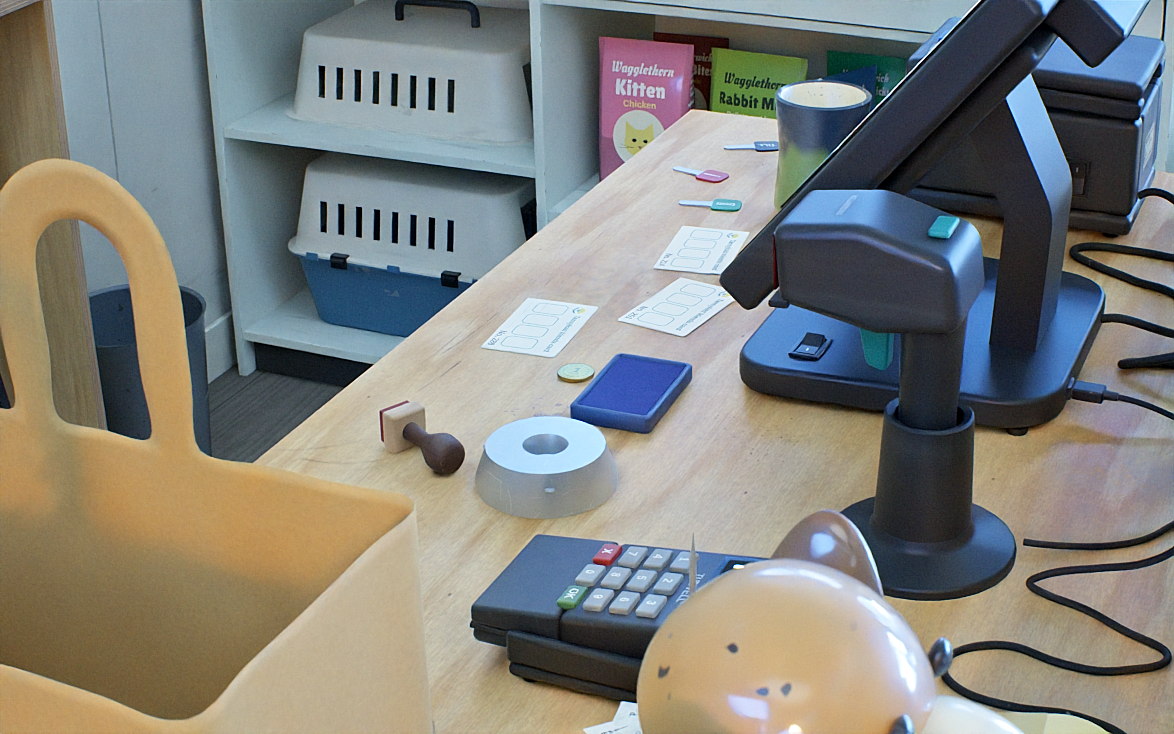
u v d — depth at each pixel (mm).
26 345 677
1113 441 1164
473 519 1100
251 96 3268
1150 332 1308
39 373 679
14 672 539
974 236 987
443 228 3178
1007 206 1192
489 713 927
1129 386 1232
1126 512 1084
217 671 702
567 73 2981
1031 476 1127
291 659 562
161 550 688
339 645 589
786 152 1492
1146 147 1475
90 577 712
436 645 983
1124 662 947
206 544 677
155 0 3062
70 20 2868
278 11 3300
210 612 690
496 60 3050
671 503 1111
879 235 960
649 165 1640
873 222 967
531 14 2860
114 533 696
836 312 983
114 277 3086
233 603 683
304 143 3144
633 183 1600
